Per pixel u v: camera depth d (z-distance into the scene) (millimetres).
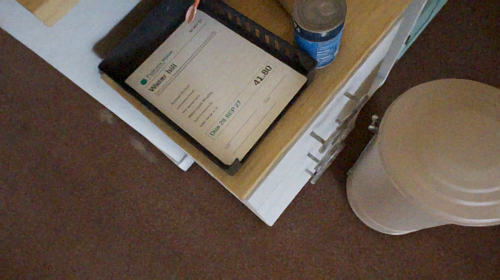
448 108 692
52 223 1337
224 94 633
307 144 712
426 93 732
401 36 1052
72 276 1259
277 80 628
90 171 1391
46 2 285
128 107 844
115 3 632
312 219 1218
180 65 666
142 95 656
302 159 788
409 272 1124
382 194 845
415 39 1404
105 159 1400
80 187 1373
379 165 789
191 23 696
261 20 686
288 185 876
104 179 1371
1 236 1346
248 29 683
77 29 604
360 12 663
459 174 648
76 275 1258
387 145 710
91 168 1394
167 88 652
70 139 1452
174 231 1266
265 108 612
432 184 662
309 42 562
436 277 1110
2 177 1432
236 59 654
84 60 656
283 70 633
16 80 1592
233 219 1253
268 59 645
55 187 1387
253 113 612
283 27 674
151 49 692
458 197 649
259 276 1178
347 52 637
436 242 1144
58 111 1507
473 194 645
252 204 638
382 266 1140
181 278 1208
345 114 890
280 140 596
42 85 1564
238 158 586
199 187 1310
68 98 1523
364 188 977
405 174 684
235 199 1276
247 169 586
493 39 1360
